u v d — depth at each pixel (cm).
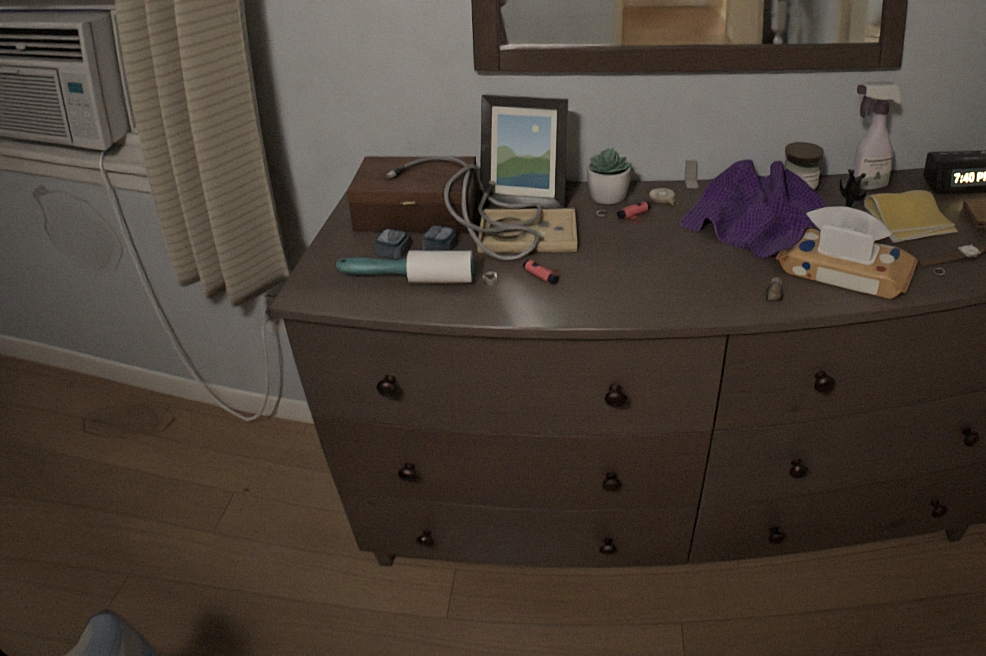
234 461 141.4
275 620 101.5
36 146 145.5
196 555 112.7
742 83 135.8
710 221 122.6
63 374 159.7
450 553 110.0
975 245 105.9
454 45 135.3
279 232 131.6
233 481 134.7
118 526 116.5
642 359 95.9
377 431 101.3
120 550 111.3
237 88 127.7
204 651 95.0
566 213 124.6
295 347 97.5
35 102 138.0
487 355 96.3
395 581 113.2
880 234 99.7
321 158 141.6
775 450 100.9
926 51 133.6
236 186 127.8
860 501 105.2
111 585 104.4
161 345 157.4
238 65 127.7
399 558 119.4
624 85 136.4
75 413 146.2
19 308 158.3
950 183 124.8
